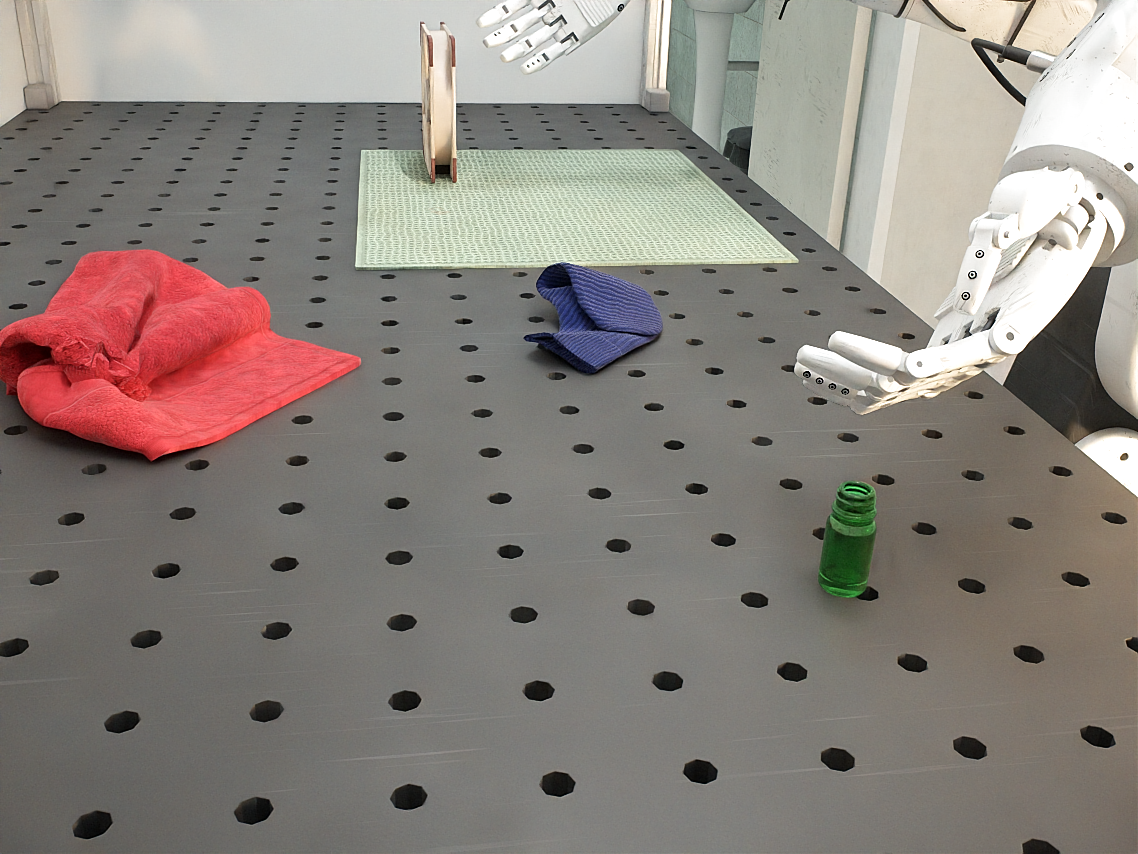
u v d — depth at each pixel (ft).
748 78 14.994
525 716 1.413
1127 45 1.800
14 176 3.698
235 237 3.176
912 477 2.018
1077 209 1.683
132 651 1.503
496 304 2.754
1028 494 1.975
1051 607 1.666
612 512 1.873
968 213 8.425
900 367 1.603
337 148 4.243
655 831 1.249
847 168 8.710
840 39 8.584
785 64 10.094
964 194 8.355
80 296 2.453
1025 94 8.085
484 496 1.906
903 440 2.152
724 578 1.707
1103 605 1.675
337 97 5.024
